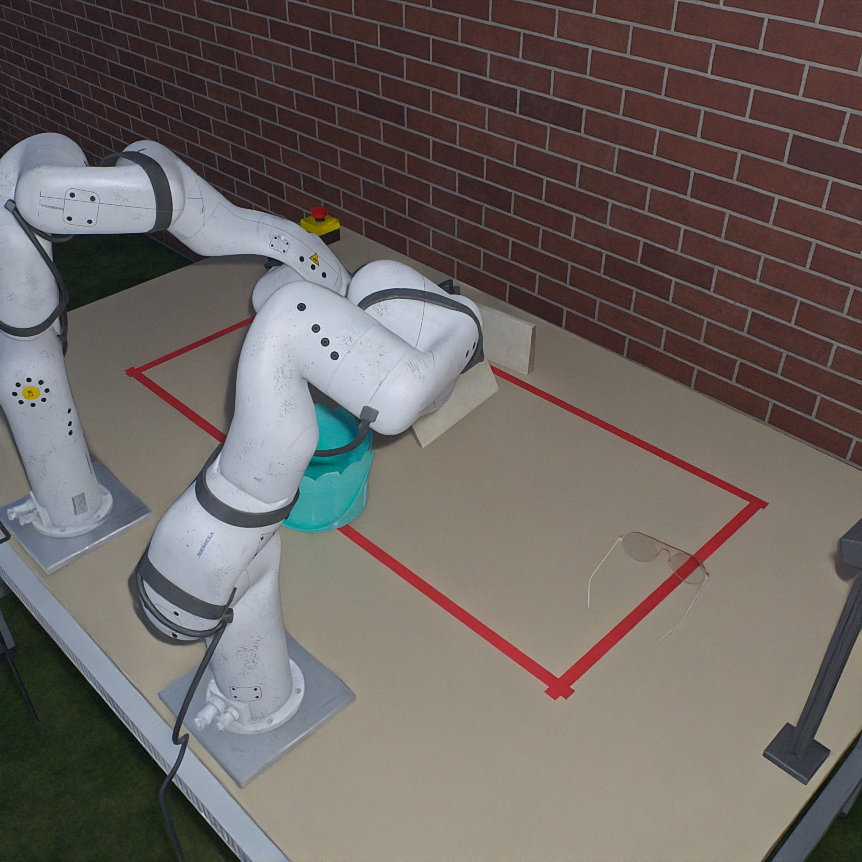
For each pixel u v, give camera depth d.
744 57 1.846
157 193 1.114
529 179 2.390
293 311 0.835
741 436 1.653
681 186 2.079
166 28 3.283
